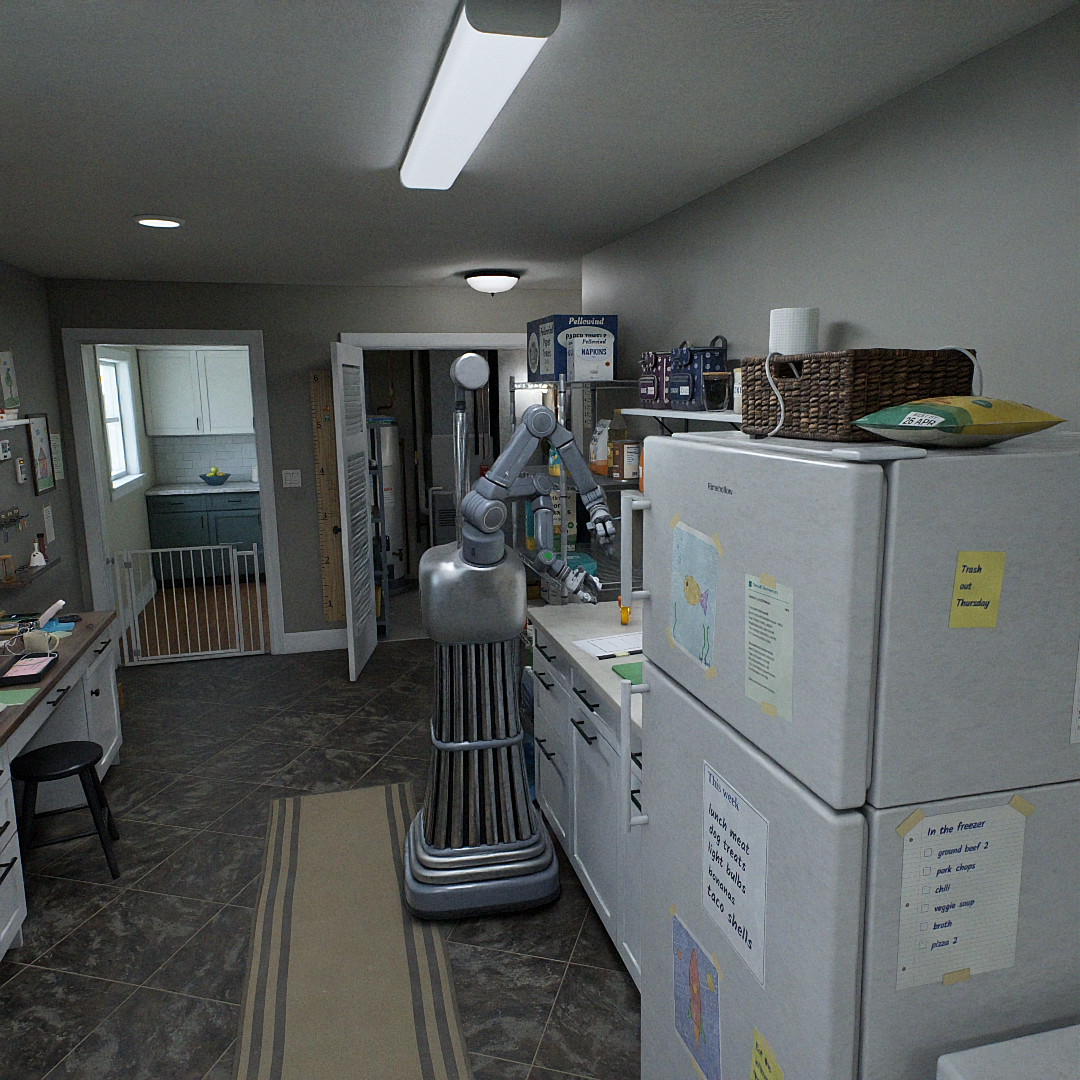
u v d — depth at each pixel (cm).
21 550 437.2
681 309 325.0
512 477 262.0
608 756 251.8
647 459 171.1
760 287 267.5
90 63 176.7
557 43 167.5
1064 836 125.2
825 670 114.1
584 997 250.2
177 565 764.7
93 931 285.6
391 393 721.9
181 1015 246.7
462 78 169.8
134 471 722.2
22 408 452.4
